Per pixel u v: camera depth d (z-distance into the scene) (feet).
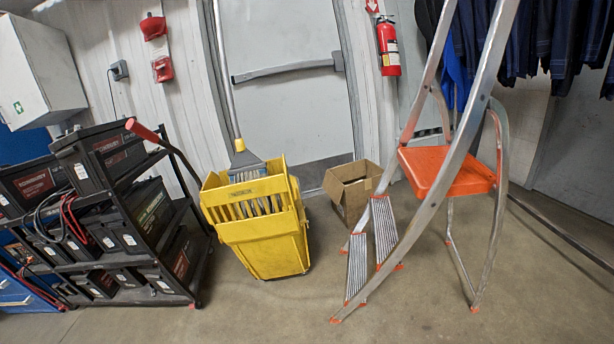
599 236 1.463
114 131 1.571
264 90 4.204
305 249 2.645
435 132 4.619
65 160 1.090
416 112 1.915
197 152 3.755
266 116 4.451
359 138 4.928
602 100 1.424
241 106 4.225
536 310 1.221
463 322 1.544
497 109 0.822
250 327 2.132
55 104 1.778
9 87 1.265
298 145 4.898
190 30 2.741
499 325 1.306
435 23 2.778
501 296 1.593
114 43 2.269
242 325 2.160
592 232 1.577
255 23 3.509
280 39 3.796
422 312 1.898
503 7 0.572
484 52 0.739
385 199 2.490
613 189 1.434
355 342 1.777
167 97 3.109
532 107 2.714
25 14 1.385
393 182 5.084
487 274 1.315
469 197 3.742
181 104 3.283
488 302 1.614
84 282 1.655
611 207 1.466
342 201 3.789
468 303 1.736
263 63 3.948
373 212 2.298
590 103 1.607
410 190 4.657
